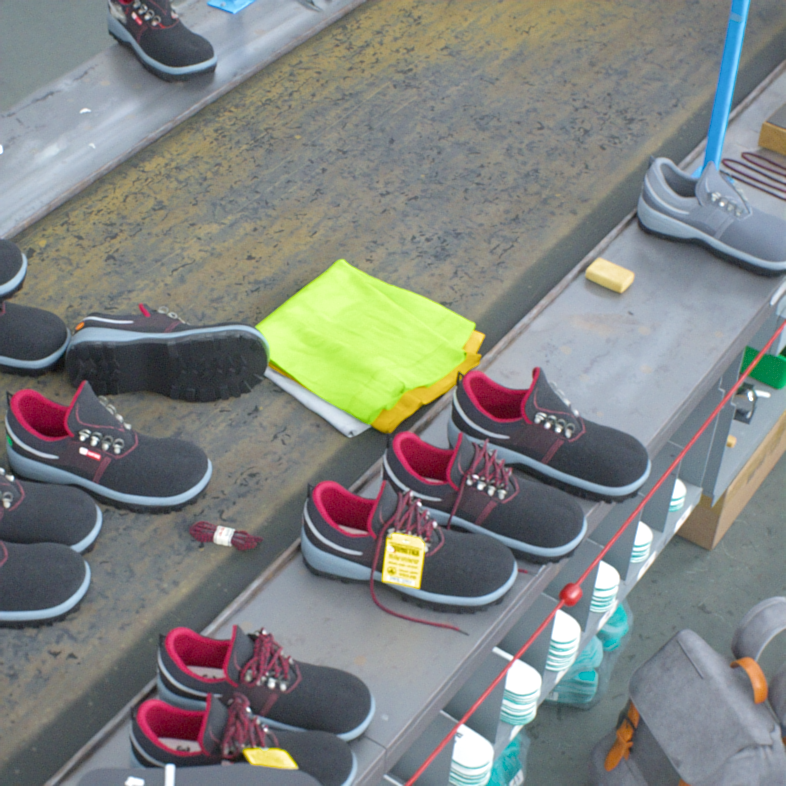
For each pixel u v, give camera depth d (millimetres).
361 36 3340
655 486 2557
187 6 3425
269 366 2574
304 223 2868
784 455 3564
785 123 3052
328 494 2267
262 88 3188
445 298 2725
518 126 3106
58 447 2334
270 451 2460
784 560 3340
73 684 2143
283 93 3175
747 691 2571
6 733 2084
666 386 2578
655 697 2622
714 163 2930
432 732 2393
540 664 2615
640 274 2783
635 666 3140
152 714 2013
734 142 3090
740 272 2794
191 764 1965
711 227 2791
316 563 2265
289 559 2307
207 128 3082
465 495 2280
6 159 3005
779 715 2548
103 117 3108
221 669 2129
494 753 2562
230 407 2528
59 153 3019
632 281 2762
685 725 2571
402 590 2237
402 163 3007
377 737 2090
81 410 2304
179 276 2757
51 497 2282
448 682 2169
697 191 2758
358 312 2656
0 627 2207
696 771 2533
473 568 2204
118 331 2512
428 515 2228
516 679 2553
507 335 2641
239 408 2526
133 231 2847
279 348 2583
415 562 2202
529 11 3435
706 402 2852
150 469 2330
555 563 2293
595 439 2378
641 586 3287
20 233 2841
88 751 2057
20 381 2565
